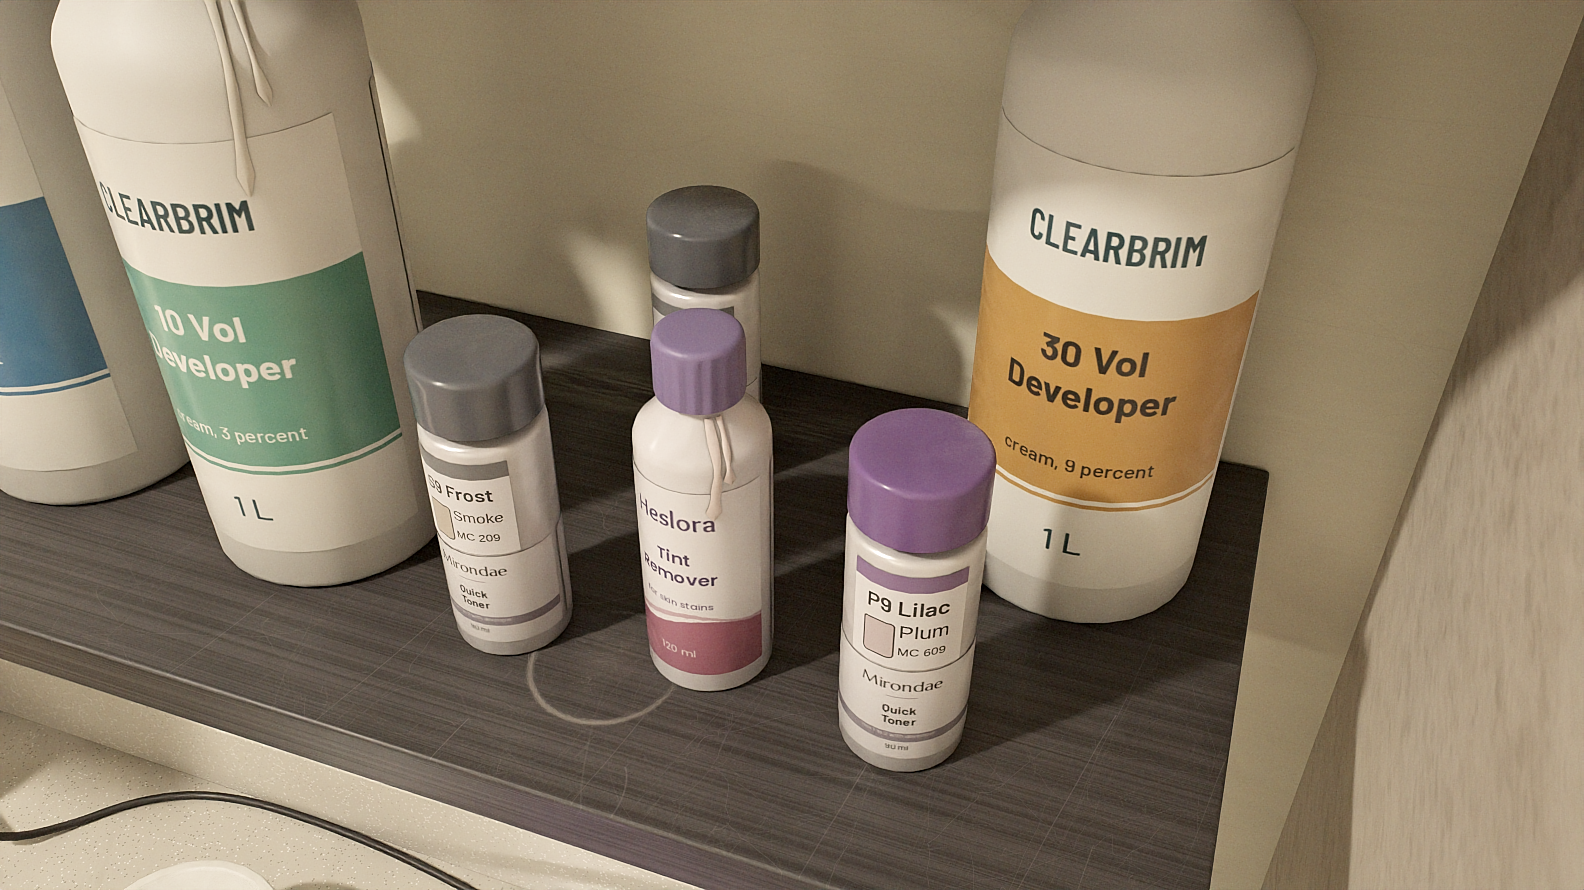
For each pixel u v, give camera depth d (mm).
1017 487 445
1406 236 468
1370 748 477
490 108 573
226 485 456
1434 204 458
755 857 394
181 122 373
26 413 488
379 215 426
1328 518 544
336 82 392
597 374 590
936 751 414
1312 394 515
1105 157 366
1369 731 486
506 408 397
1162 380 404
